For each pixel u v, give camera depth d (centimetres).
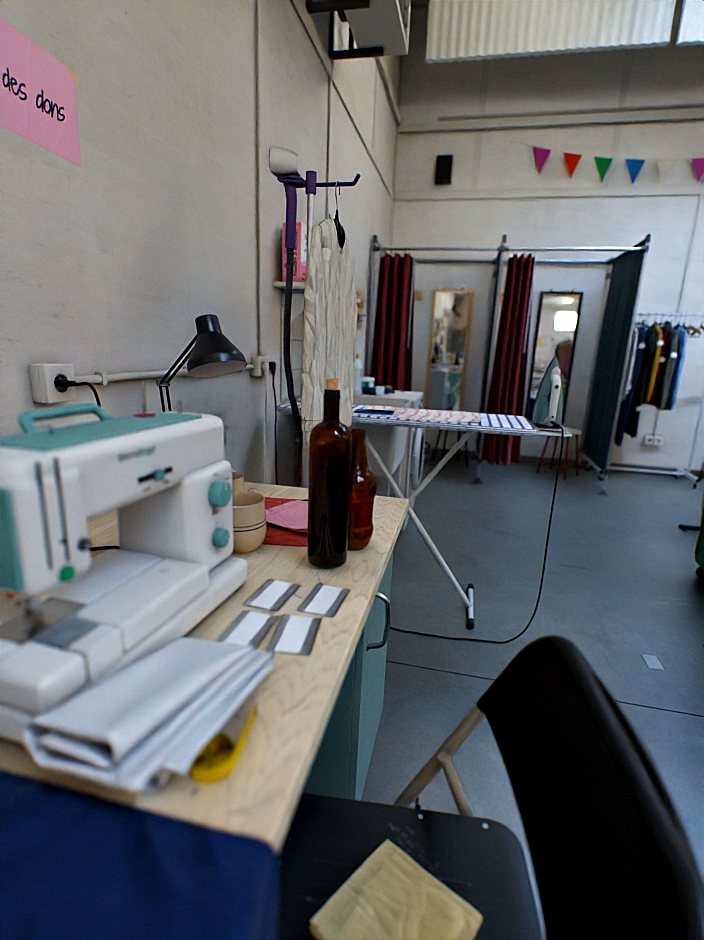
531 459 530.3
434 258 505.1
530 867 115.0
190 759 43.6
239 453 208.2
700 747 152.7
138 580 64.7
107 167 120.4
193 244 159.8
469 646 199.5
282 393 248.4
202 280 167.1
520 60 449.7
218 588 73.4
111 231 123.7
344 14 247.3
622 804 49.3
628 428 466.3
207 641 62.9
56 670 46.9
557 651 67.4
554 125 453.1
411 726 156.1
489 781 137.4
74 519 50.1
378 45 262.8
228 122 173.8
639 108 437.9
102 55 115.5
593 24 373.9
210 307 173.9
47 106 102.4
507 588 249.6
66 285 111.7
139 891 36.5
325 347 146.2
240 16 174.9
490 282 498.9
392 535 107.6
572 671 61.6
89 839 40.1
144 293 138.4
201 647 61.0
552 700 66.2
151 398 146.0
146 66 130.4
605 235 467.4
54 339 109.9
